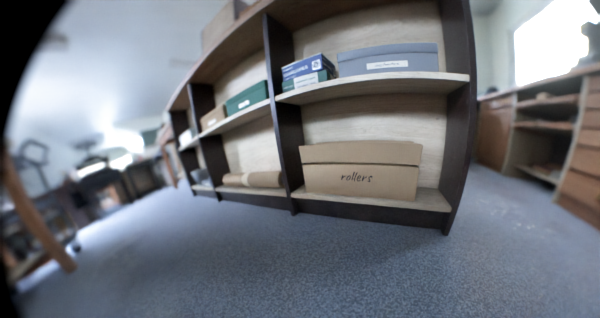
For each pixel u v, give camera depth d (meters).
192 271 0.351
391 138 0.495
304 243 0.468
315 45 0.409
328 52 0.411
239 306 0.267
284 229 0.549
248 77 0.569
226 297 0.285
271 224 0.589
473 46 0.151
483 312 0.170
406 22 0.261
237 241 0.495
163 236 0.537
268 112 0.584
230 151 0.864
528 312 0.117
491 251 0.293
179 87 0.538
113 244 0.445
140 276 0.290
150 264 0.352
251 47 0.439
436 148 0.440
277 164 0.757
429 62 0.232
